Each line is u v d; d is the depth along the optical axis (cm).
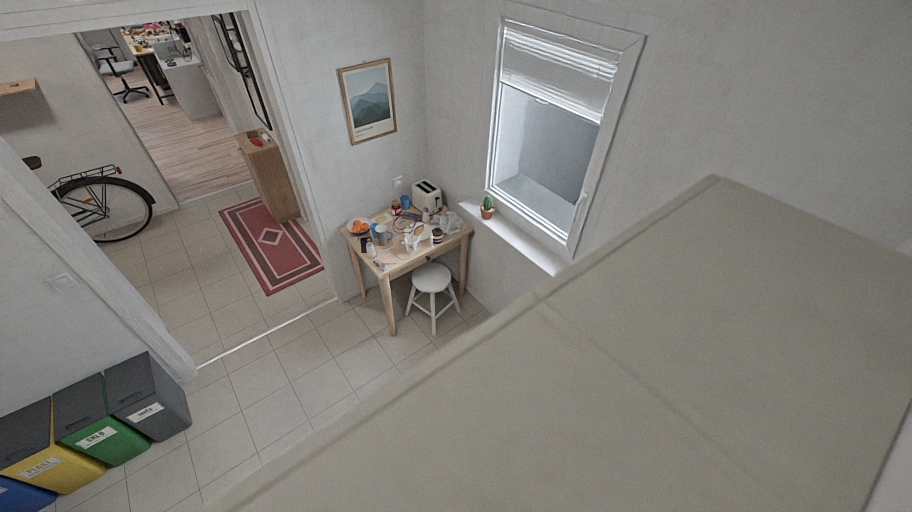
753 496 30.6
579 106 166.0
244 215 400.6
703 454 32.8
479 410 35.4
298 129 214.7
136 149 357.5
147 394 210.3
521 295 266.2
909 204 99.3
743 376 38.1
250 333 296.5
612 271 48.3
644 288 46.3
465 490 30.7
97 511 211.9
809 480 31.4
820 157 109.4
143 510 212.4
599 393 36.7
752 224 55.3
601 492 30.7
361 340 292.8
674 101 134.0
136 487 220.5
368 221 271.9
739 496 30.5
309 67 201.0
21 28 135.1
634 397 36.4
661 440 33.6
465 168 254.8
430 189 276.8
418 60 237.4
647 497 30.4
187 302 317.8
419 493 30.5
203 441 238.9
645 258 50.1
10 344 188.8
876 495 30.4
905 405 36.1
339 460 32.2
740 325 42.5
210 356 281.8
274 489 30.6
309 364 277.8
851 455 32.8
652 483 31.2
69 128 322.2
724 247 51.7
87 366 218.6
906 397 36.6
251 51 282.1
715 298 45.3
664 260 49.8
